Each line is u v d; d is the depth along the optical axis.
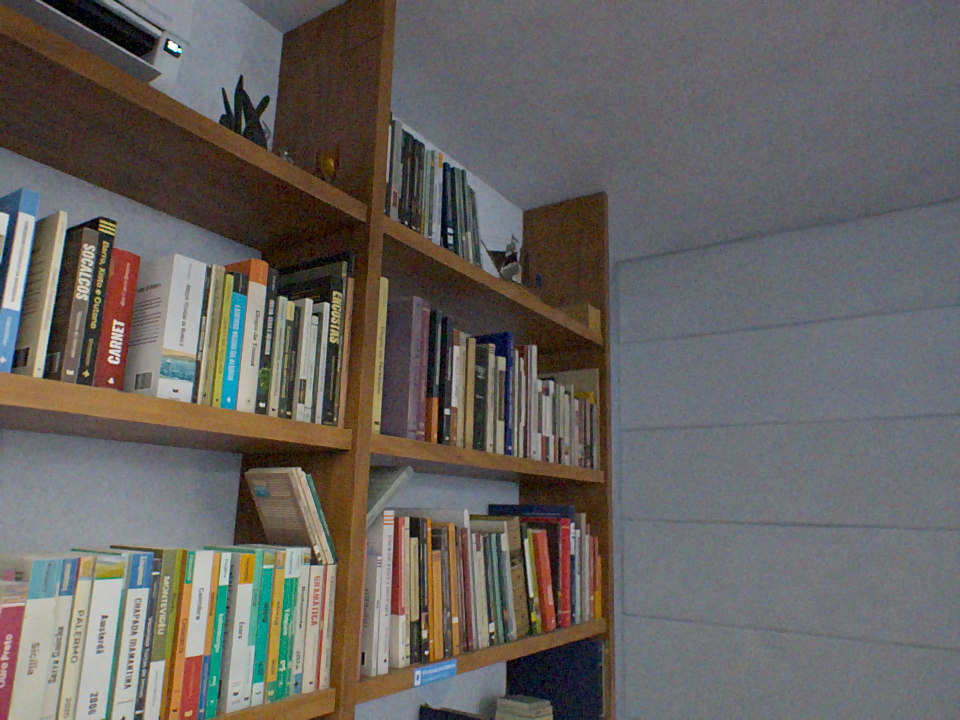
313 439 1.125
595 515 2.060
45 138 1.019
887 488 2.210
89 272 0.859
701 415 2.581
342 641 1.126
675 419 2.632
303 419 1.127
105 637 0.832
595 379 2.129
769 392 2.463
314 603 1.110
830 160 2.030
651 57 1.601
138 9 1.046
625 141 1.960
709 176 2.145
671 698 2.450
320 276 1.276
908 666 2.093
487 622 1.512
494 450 1.626
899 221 2.336
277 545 1.161
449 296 1.704
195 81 1.352
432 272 1.538
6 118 0.969
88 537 1.103
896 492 2.194
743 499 2.443
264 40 1.510
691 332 2.662
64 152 1.058
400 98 1.787
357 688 1.153
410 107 1.826
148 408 0.895
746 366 2.524
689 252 2.728
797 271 2.489
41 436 1.059
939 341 2.207
